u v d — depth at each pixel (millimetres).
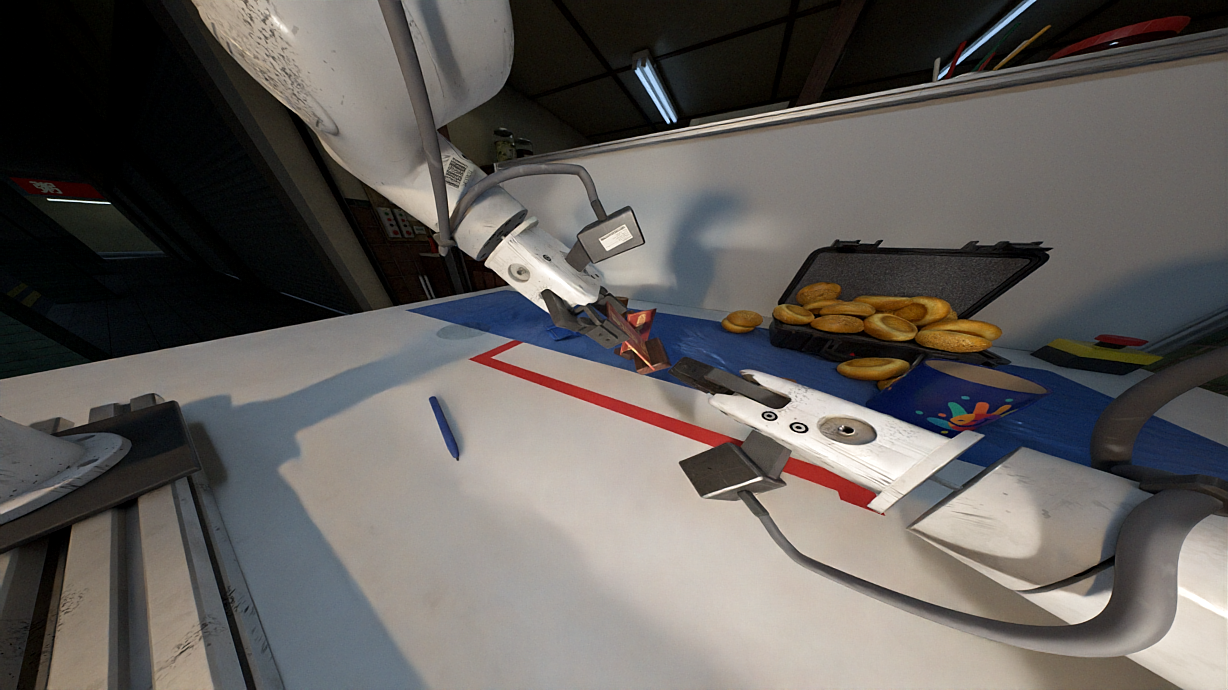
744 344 529
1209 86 319
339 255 1660
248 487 216
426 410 315
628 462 246
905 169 467
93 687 102
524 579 160
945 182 453
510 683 123
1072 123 372
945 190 458
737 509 204
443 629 140
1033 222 433
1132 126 353
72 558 142
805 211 564
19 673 111
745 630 141
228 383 366
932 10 1422
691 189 644
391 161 140
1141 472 89
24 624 124
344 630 139
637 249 803
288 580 158
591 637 137
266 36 83
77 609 122
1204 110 327
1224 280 382
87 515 161
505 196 188
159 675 105
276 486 217
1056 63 346
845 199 524
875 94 428
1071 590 81
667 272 797
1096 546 78
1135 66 332
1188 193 360
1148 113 344
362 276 1810
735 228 645
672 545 179
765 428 150
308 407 318
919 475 109
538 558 171
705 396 352
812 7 1414
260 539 179
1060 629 77
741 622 144
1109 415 94
